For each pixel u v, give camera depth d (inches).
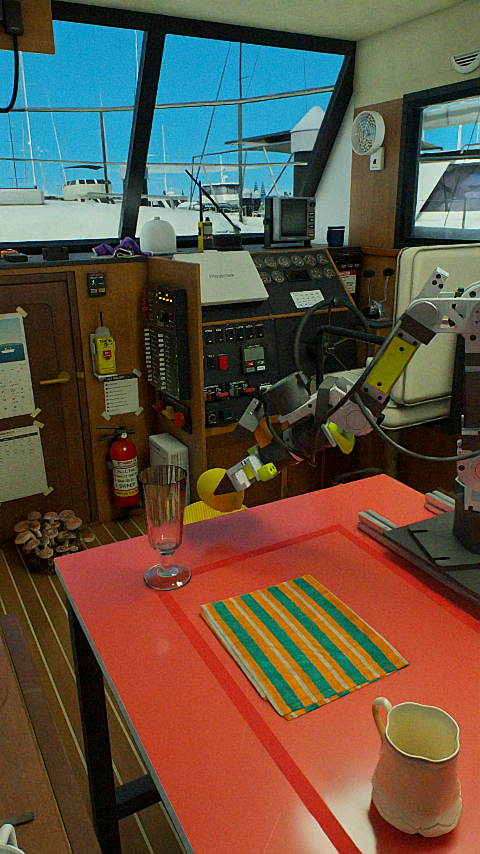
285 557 41.08
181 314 89.34
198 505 92.94
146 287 96.97
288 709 28.47
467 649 32.26
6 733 29.00
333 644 32.54
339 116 113.67
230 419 96.32
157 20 88.22
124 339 101.51
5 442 96.69
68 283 94.52
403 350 35.73
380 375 36.63
